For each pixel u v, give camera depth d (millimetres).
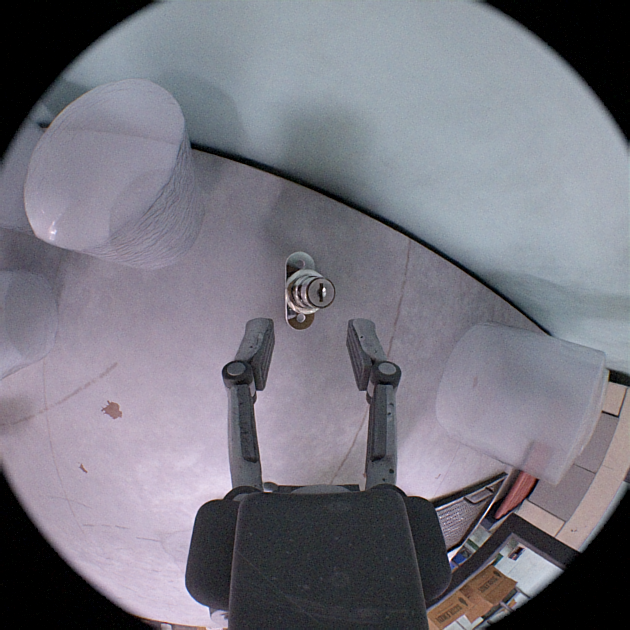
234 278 173
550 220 115
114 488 146
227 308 174
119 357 147
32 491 100
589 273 138
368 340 111
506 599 1052
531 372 364
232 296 174
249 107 113
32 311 112
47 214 109
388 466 63
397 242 218
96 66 55
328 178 185
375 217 234
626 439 303
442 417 270
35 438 112
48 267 116
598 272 127
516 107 58
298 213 184
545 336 376
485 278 284
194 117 125
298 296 160
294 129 130
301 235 187
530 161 82
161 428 163
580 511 340
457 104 74
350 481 233
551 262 163
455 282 250
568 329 321
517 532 159
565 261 147
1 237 86
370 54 63
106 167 125
